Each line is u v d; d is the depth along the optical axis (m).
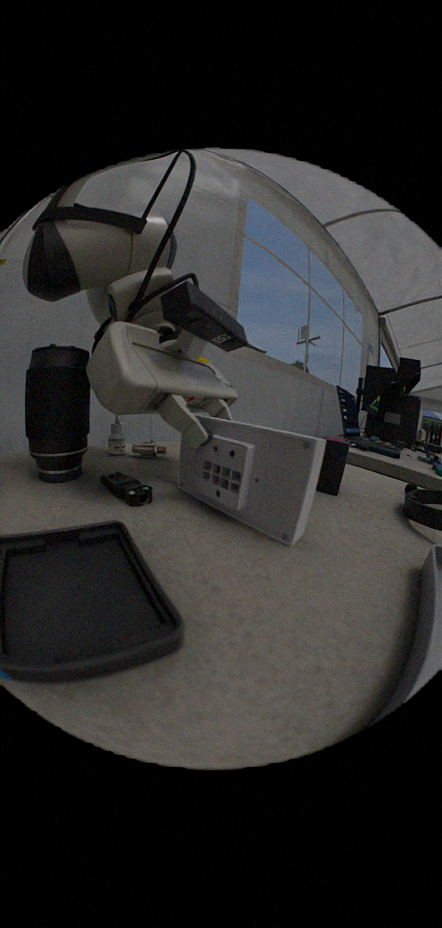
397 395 1.210
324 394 1.166
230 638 0.085
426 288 1.110
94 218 0.106
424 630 0.053
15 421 0.357
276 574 0.131
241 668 0.069
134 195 0.297
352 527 0.194
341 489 0.302
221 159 0.310
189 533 0.170
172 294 0.149
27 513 0.152
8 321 0.280
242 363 0.720
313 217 0.760
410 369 1.134
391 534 0.178
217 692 0.057
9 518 0.137
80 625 0.071
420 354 2.712
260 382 0.799
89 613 0.079
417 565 0.125
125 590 0.098
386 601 0.098
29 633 0.055
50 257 0.109
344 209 0.610
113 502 0.202
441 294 1.058
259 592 0.115
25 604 0.069
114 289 0.155
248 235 0.573
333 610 0.099
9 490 0.180
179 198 0.377
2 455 0.277
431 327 1.786
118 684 0.053
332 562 0.142
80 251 0.125
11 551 0.094
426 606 0.070
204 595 0.111
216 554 0.148
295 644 0.080
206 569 0.132
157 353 0.197
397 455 0.667
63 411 0.199
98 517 0.172
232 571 0.132
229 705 0.051
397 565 0.131
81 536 0.125
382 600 0.099
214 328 0.190
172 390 0.176
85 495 0.206
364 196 0.352
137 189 0.286
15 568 0.087
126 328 0.159
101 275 0.166
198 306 0.150
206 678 0.063
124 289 0.158
